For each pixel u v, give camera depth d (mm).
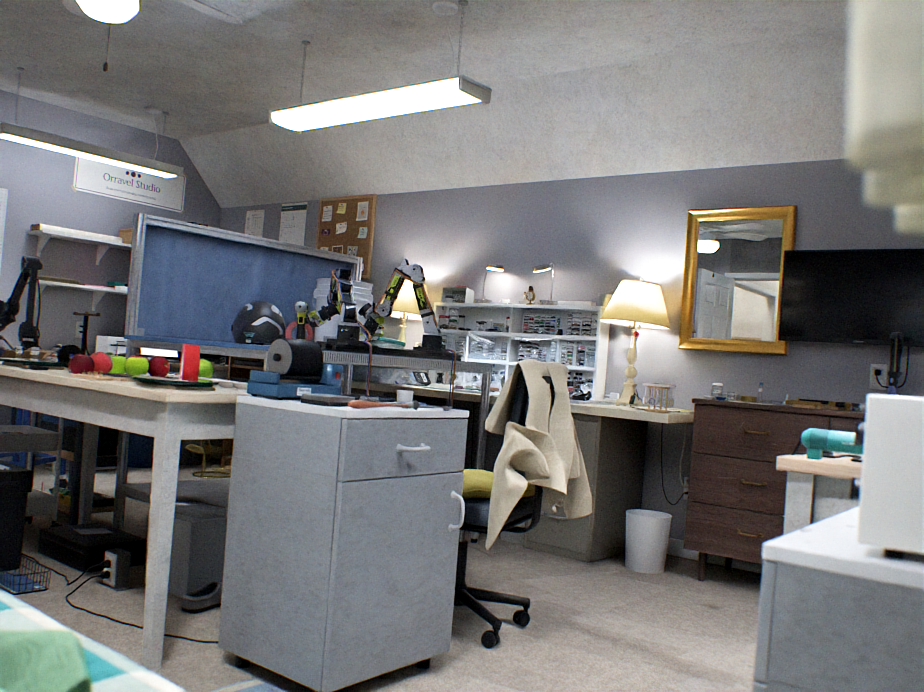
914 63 304
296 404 2221
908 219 449
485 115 4843
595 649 2754
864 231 3858
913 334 3644
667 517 3900
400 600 2298
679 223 4424
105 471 5546
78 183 5893
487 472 3015
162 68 4801
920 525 990
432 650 2419
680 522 4317
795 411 3529
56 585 2958
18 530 3097
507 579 3587
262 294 4457
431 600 2404
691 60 3988
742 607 3399
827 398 3915
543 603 3258
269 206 6476
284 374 2346
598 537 4059
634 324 4339
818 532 1182
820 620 1025
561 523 4115
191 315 4128
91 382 2484
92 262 6009
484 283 5091
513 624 2961
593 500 4016
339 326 3597
